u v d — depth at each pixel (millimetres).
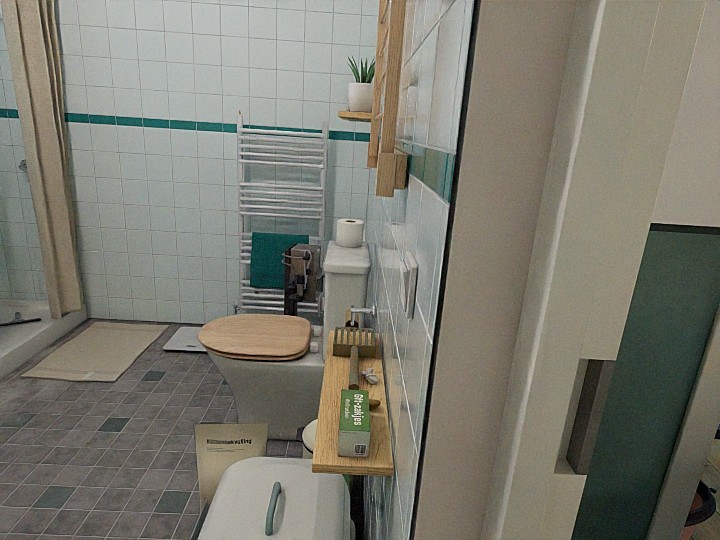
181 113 2571
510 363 503
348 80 2532
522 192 448
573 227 403
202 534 1012
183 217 2744
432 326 495
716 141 806
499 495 516
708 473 1888
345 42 2476
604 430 979
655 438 987
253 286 2762
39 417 1956
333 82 2534
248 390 1815
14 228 2751
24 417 1950
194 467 1734
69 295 2655
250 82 2529
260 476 1157
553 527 521
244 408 1875
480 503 559
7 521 1457
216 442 1407
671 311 900
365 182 2697
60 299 2632
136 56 2483
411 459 583
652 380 945
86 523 1468
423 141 636
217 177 2678
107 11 2417
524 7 401
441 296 494
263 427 1416
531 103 424
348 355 1062
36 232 2760
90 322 2868
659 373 940
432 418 523
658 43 374
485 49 410
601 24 356
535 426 463
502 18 403
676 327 910
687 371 940
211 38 2461
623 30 357
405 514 606
